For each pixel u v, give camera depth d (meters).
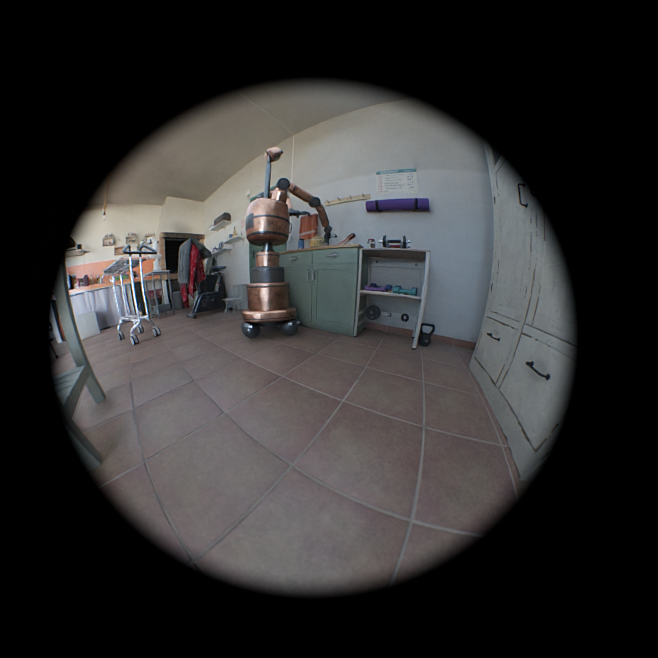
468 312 1.144
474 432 0.413
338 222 1.571
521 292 0.391
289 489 0.322
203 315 2.492
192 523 0.185
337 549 0.178
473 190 0.742
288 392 0.732
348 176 1.306
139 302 2.504
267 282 1.272
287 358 1.065
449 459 0.347
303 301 1.650
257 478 0.343
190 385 0.711
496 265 0.598
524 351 0.357
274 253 1.258
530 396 0.276
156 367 0.830
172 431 0.431
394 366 0.963
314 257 1.426
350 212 1.462
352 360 1.049
